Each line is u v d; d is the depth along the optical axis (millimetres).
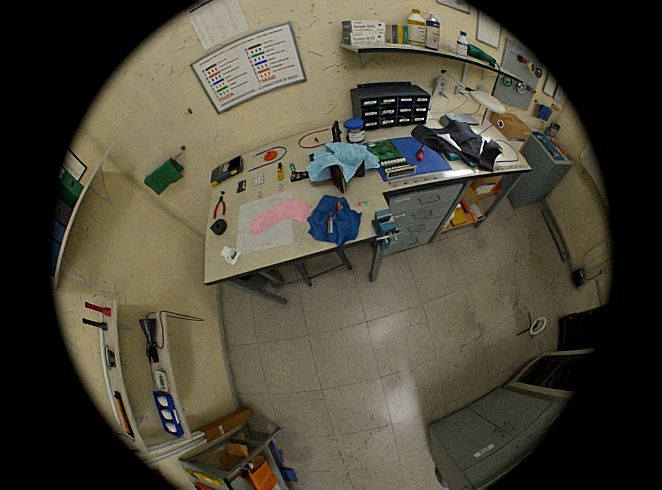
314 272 1572
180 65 355
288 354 1352
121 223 654
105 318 400
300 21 367
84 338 242
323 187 768
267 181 836
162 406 481
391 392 1131
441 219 1076
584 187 604
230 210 810
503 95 656
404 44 424
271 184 824
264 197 800
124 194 674
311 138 915
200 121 681
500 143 761
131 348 534
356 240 660
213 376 1106
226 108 672
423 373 1144
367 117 823
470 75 603
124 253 663
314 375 1266
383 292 1430
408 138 823
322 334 1380
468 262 1390
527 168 669
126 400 258
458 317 1249
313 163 782
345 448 972
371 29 379
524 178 1174
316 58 567
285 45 467
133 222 759
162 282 954
